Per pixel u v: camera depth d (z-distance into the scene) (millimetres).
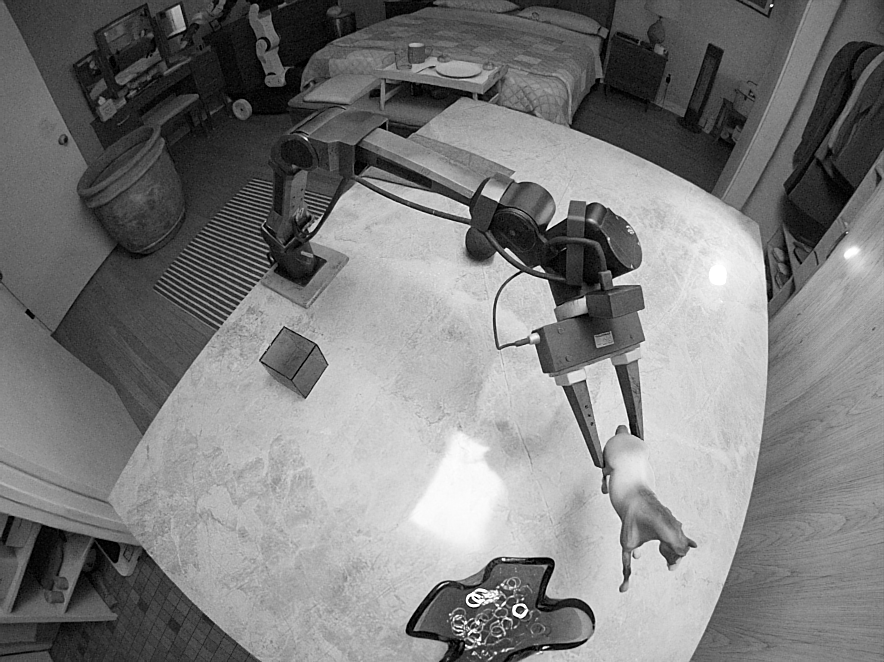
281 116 2559
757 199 1524
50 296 1490
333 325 737
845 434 405
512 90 1613
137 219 1543
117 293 1720
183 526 533
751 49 1725
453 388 672
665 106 2767
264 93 2509
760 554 514
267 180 2099
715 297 770
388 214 885
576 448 614
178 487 569
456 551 536
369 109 1635
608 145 1069
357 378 682
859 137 609
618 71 2449
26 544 510
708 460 584
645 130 2475
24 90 749
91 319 1636
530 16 2216
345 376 684
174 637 894
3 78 595
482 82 1368
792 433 602
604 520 549
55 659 636
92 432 853
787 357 731
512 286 778
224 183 2137
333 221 879
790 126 1072
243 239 1848
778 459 619
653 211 910
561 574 509
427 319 741
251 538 536
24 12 637
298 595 492
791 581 371
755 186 1477
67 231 1478
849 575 239
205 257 1799
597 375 679
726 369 676
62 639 714
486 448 619
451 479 595
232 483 581
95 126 1683
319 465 604
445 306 755
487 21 2281
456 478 595
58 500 514
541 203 371
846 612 202
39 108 900
